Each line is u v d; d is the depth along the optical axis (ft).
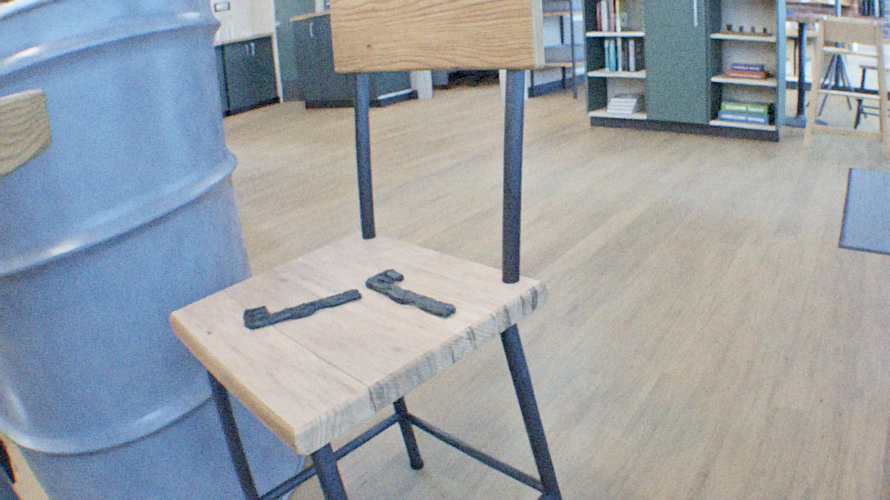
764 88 10.931
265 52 20.509
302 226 7.265
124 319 1.919
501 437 3.443
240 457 2.106
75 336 1.740
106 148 1.761
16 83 1.354
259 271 5.934
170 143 2.091
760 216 6.809
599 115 11.885
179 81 2.114
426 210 7.586
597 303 5.025
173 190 2.120
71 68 1.540
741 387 3.760
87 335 1.781
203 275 2.344
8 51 1.294
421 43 1.998
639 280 5.396
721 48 11.056
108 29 1.642
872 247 5.708
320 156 11.230
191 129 2.240
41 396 1.678
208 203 2.396
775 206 7.121
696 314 4.743
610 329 4.608
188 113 2.207
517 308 1.943
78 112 1.616
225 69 19.054
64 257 1.633
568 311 4.919
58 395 1.719
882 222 6.373
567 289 5.301
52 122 1.526
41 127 0.791
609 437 3.400
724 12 10.772
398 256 2.314
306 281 2.118
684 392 3.771
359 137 2.389
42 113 0.813
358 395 1.451
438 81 19.911
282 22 20.164
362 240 2.500
